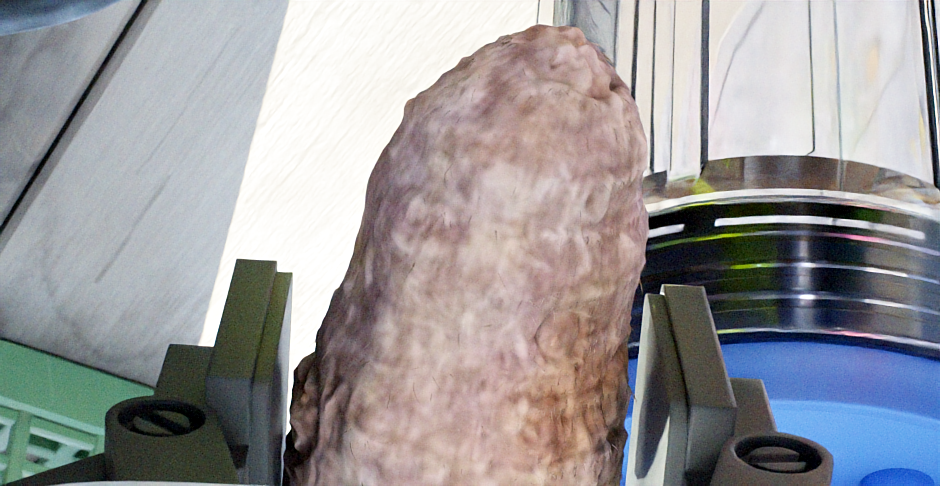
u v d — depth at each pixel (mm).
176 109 767
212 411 248
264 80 751
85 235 835
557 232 260
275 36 731
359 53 736
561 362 267
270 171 794
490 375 264
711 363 263
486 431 265
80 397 903
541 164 257
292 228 823
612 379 275
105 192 811
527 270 259
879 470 394
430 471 265
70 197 815
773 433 252
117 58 749
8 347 897
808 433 385
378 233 268
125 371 916
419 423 264
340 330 274
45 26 671
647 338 282
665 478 256
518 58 262
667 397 257
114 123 776
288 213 815
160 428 244
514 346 263
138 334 891
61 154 794
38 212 824
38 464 883
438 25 722
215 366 253
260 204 811
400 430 265
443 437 264
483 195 259
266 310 270
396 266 264
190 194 809
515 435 266
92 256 846
